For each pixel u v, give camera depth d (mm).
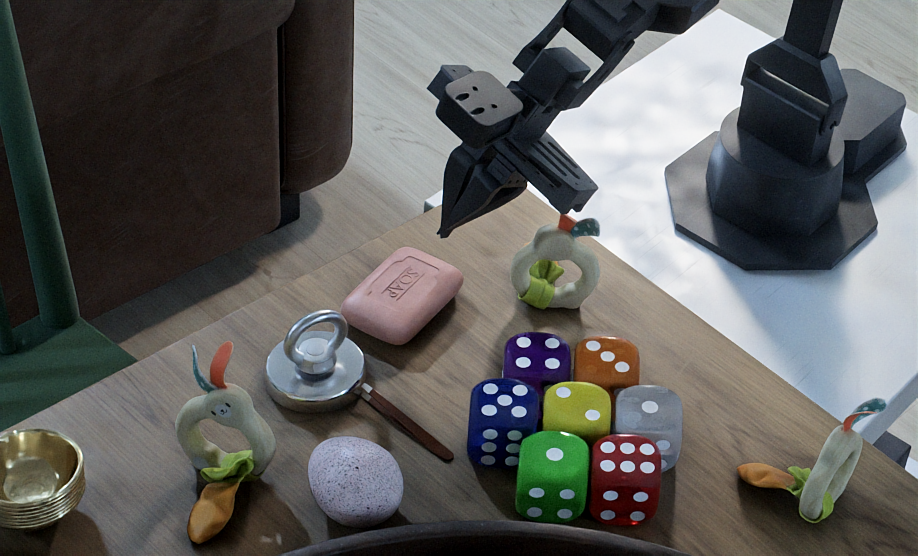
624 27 1376
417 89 2876
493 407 1339
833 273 1773
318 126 2448
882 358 1694
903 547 1369
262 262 2525
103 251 2247
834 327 1715
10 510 1206
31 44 1933
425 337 1450
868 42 3193
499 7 3084
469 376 1426
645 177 1836
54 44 1962
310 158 2472
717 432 1426
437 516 1317
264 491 1307
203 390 1369
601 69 1378
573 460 1313
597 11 1376
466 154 1406
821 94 1719
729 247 1763
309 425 1361
